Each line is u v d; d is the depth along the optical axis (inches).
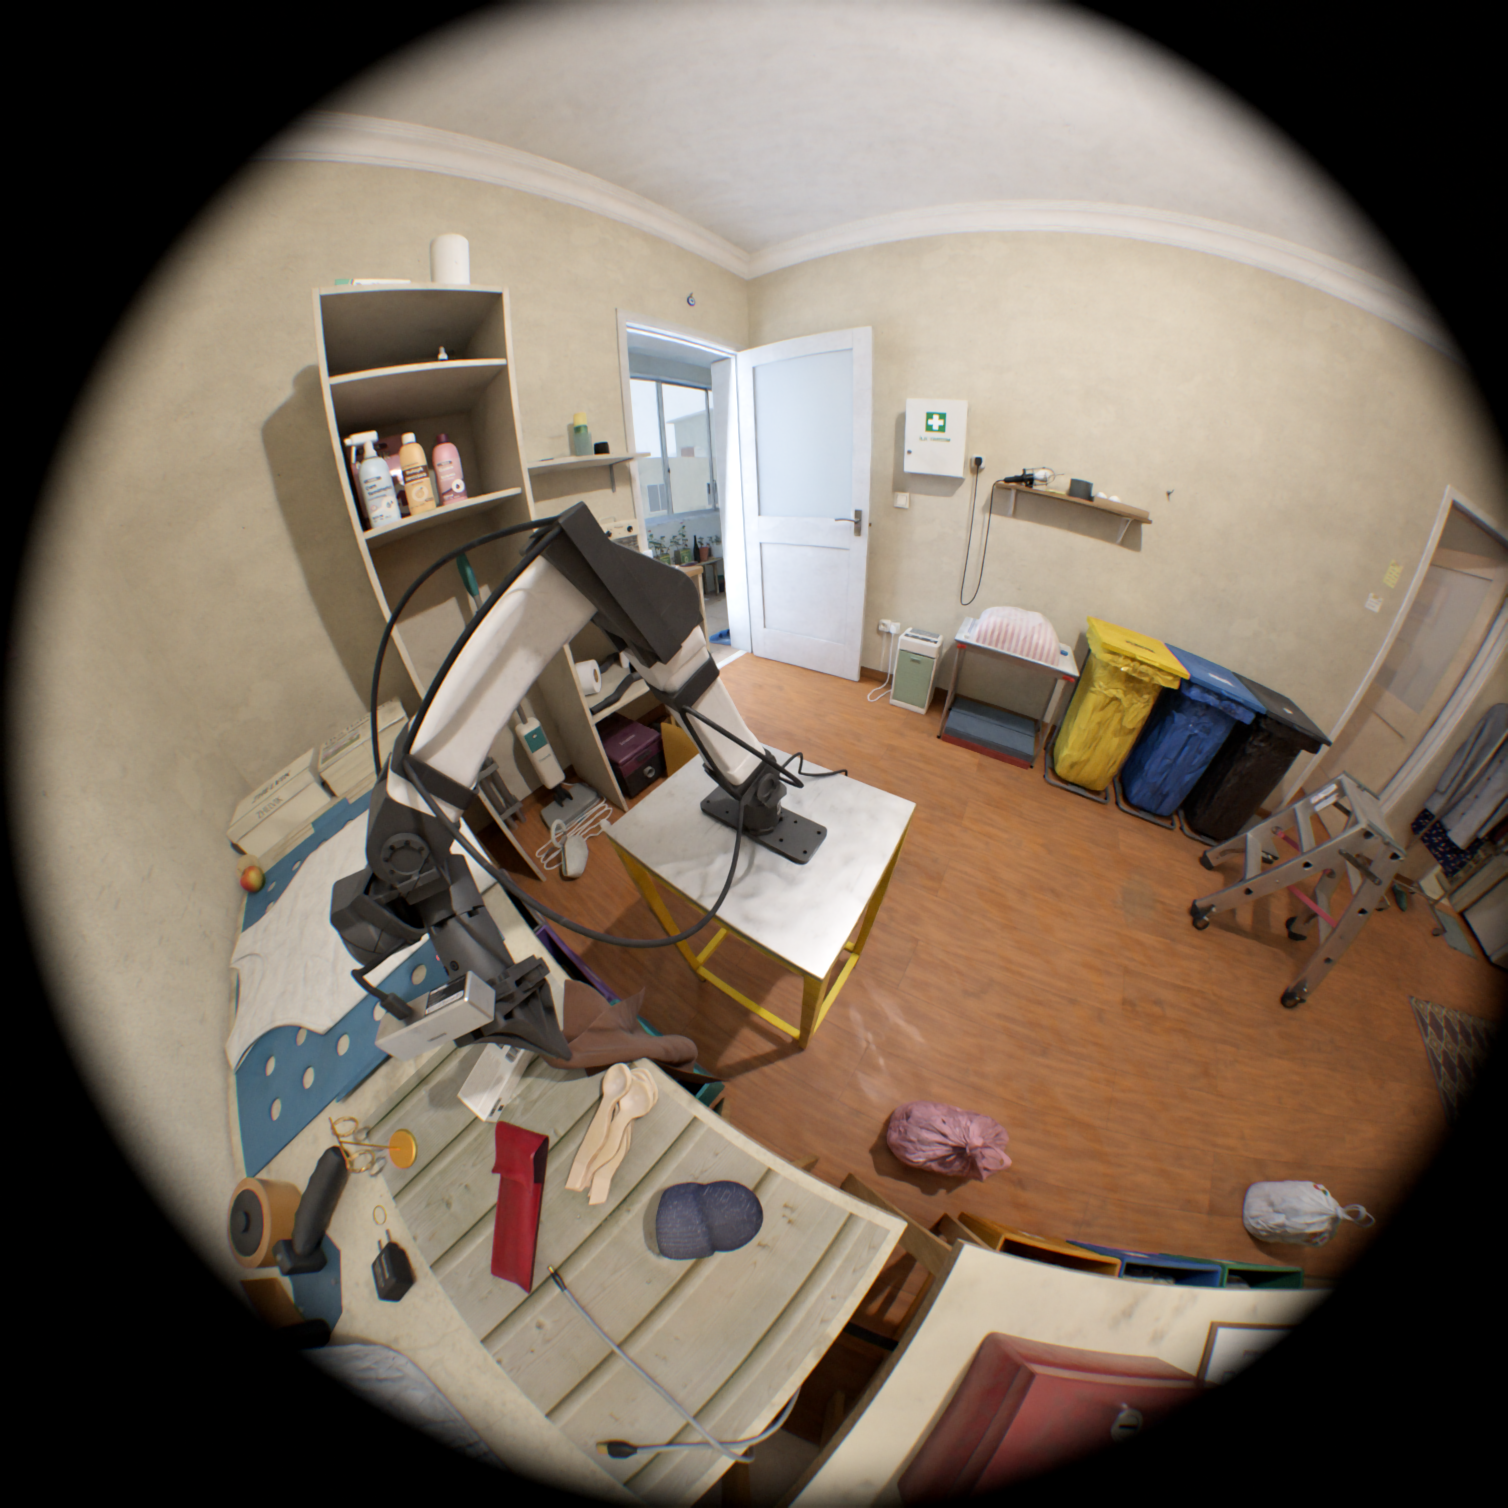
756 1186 7.46
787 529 82.97
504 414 25.84
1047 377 38.99
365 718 27.11
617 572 8.11
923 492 65.61
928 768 69.15
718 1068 30.62
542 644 8.16
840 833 21.05
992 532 62.39
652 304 40.24
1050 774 65.76
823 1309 3.57
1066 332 31.74
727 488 86.21
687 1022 34.78
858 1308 9.54
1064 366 35.99
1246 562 32.58
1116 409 35.22
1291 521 22.83
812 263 43.04
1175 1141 13.46
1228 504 30.47
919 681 80.03
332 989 9.26
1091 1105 21.08
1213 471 29.59
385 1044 4.00
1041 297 29.76
